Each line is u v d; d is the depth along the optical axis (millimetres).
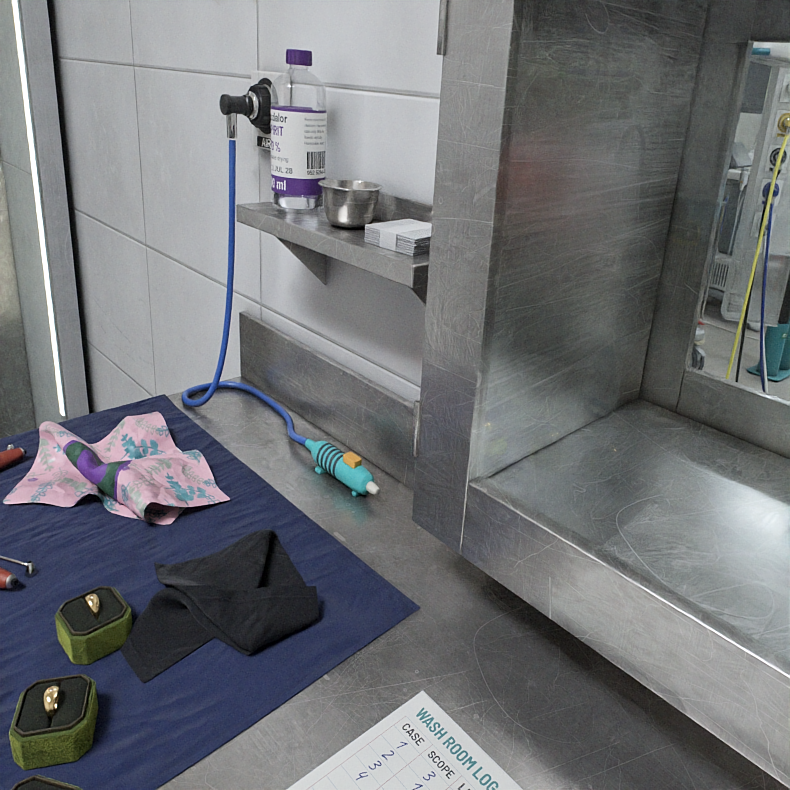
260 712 569
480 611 699
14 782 499
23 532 757
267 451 958
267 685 594
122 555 734
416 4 757
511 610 704
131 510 782
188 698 576
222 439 979
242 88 1042
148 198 1361
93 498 824
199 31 1104
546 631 680
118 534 766
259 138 1000
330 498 864
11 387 2126
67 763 515
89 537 757
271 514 822
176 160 1244
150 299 1445
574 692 614
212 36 1078
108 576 703
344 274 940
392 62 800
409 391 884
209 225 1197
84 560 723
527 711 591
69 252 1688
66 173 1684
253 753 535
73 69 1528
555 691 613
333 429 1004
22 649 610
